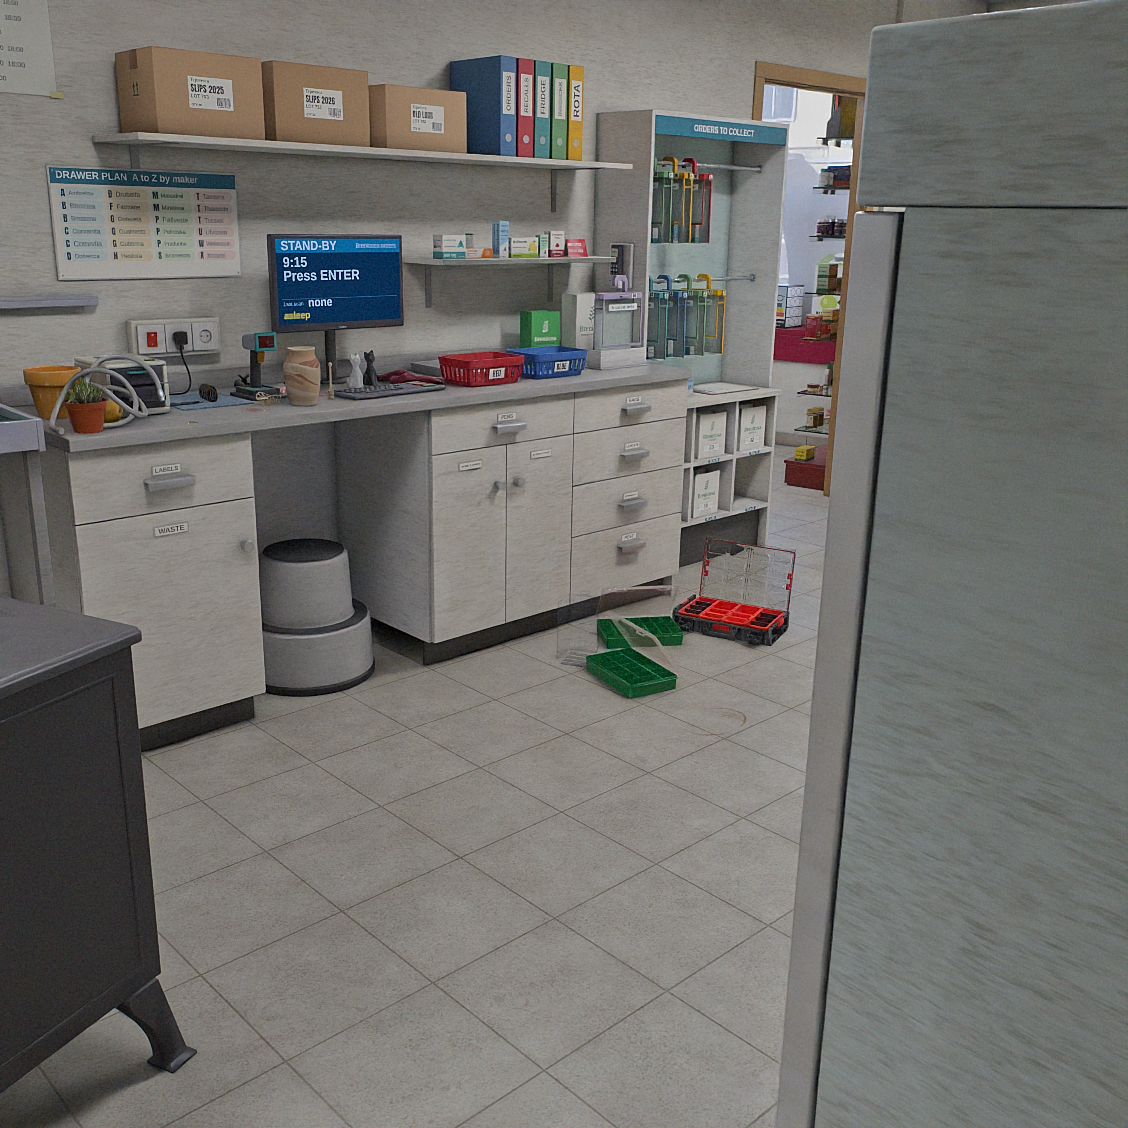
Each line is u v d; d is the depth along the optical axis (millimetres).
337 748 3297
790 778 3177
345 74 3460
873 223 1034
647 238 4468
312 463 3992
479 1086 2036
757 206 5077
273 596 3637
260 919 2499
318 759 3228
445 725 3458
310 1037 2148
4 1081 1773
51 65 3157
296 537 4014
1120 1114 1018
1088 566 949
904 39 982
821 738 1182
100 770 1855
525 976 2331
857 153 5900
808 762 1200
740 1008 2251
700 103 4931
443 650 3948
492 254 4113
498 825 2901
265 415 3226
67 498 2917
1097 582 946
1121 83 865
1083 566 952
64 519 2960
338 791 3054
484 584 3924
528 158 3975
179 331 3509
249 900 2567
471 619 3919
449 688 3727
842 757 1168
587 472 4150
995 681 1028
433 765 3207
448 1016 2211
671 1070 2084
